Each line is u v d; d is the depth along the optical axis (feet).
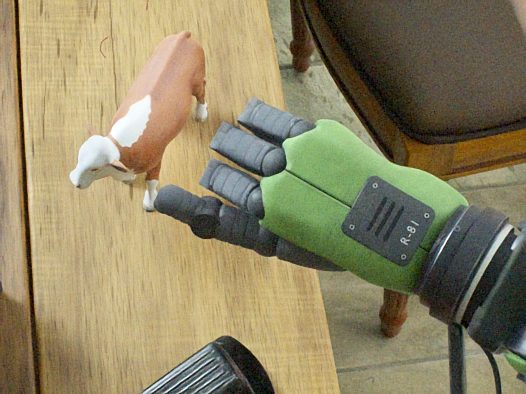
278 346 2.771
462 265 2.306
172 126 2.837
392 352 5.556
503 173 6.036
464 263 2.305
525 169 6.048
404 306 5.373
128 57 3.179
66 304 2.823
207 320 2.804
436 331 5.607
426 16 4.518
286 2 6.578
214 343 2.658
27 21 3.242
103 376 2.733
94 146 2.719
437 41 4.463
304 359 2.755
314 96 6.267
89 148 2.726
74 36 3.215
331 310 5.663
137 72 3.155
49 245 2.901
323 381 2.728
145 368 2.744
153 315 2.810
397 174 2.381
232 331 2.790
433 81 4.399
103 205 2.956
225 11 3.255
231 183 2.425
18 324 2.798
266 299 2.830
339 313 5.655
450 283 2.316
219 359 2.639
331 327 5.620
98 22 3.238
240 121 2.489
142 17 3.246
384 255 2.356
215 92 3.123
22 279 2.857
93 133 2.764
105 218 2.938
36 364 2.814
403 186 2.370
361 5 4.588
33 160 3.021
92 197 2.967
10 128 3.070
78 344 2.773
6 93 3.124
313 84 6.304
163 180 2.991
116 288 2.844
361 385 5.475
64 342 2.775
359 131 6.160
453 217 2.359
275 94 3.119
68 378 2.730
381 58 4.486
